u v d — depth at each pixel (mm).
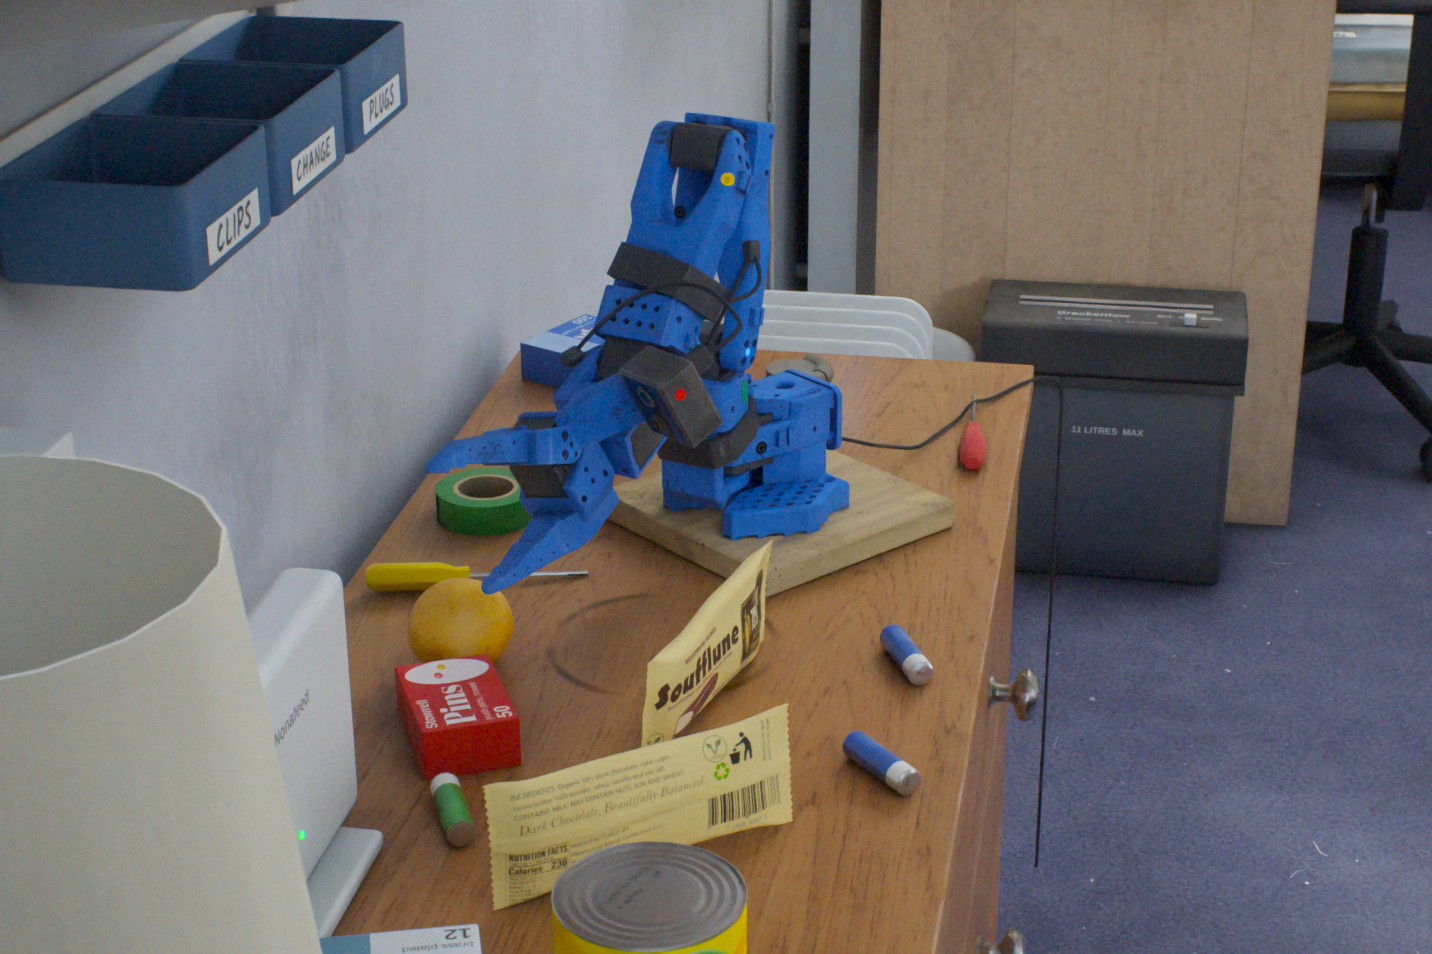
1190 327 2929
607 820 1122
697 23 2540
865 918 1111
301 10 1355
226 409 1282
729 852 1163
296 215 1369
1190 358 2925
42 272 999
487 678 1266
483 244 1765
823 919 1110
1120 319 2956
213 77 1169
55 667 627
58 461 756
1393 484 3339
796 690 1313
